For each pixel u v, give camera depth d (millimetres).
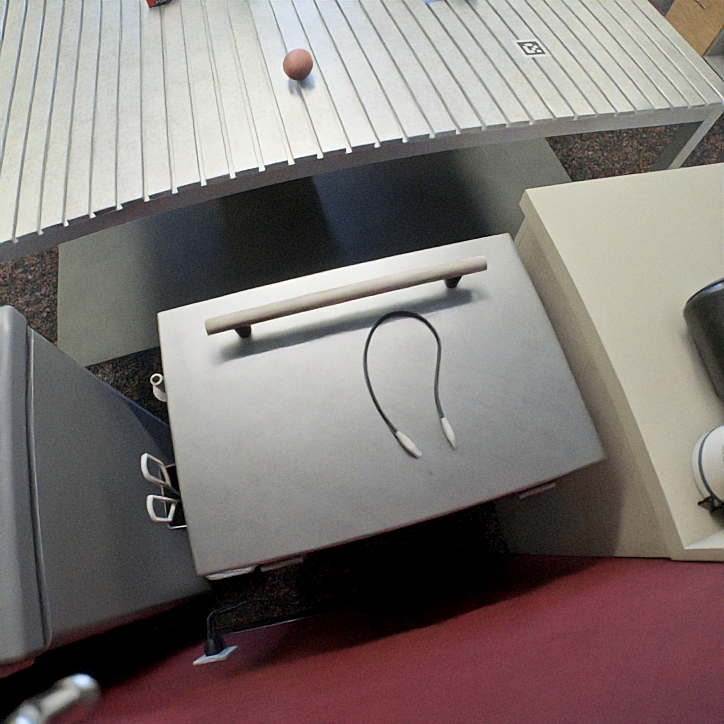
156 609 874
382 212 1510
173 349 712
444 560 1345
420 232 1482
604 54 910
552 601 627
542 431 668
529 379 697
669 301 689
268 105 821
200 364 703
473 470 648
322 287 751
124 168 768
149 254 1453
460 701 375
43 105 845
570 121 838
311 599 1303
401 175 1570
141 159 776
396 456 655
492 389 691
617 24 961
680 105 855
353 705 437
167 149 783
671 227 745
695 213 759
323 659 676
